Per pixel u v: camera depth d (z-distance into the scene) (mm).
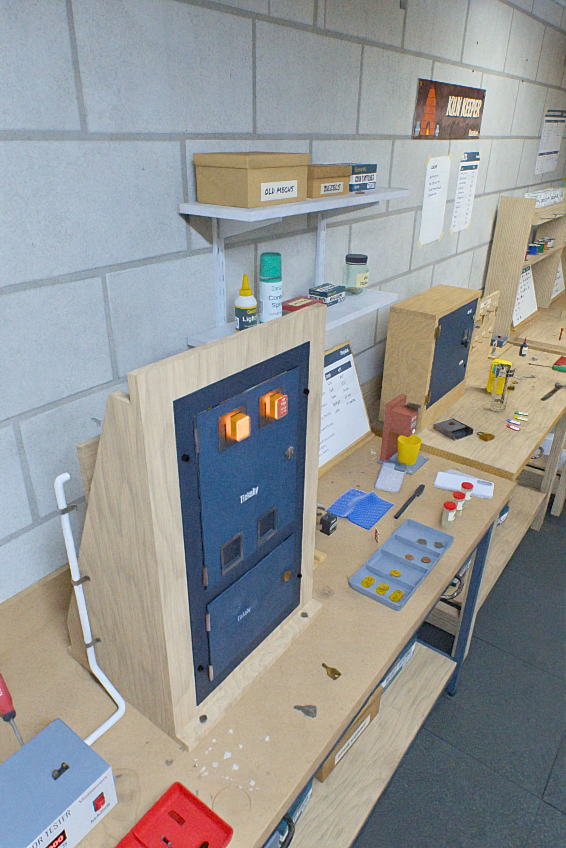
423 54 1782
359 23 1479
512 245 2694
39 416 1056
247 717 1006
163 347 1254
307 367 948
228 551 916
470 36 1994
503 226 2688
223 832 836
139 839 815
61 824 782
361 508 1557
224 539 891
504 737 1945
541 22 2493
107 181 1030
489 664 2212
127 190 1069
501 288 2794
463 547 1427
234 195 1107
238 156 1066
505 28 2207
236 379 805
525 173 2904
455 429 1955
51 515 1145
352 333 1925
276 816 870
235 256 1356
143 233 1125
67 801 790
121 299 1128
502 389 2252
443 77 1924
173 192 1156
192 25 1081
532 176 3010
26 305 974
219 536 877
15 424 1024
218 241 1280
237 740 968
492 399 2121
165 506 766
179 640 883
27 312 979
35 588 1140
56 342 1040
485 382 2379
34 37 865
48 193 950
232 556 930
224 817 859
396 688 1903
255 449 888
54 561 1183
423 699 1867
